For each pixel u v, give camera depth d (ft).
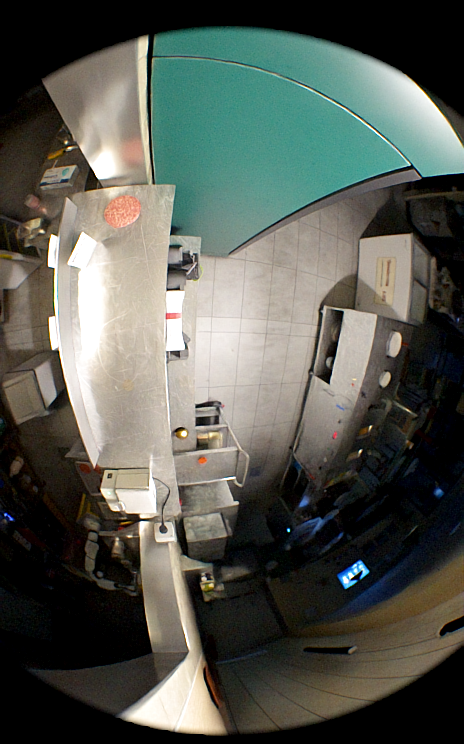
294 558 13.396
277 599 8.620
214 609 8.892
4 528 3.104
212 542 4.897
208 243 4.169
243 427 8.370
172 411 3.944
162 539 2.218
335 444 6.370
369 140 0.442
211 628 7.199
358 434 6.462
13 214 2.574
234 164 1.188
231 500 5.952
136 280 1.491
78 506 7.858
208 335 6.527
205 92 0.303
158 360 1.816
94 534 4.987
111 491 1.838
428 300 5.141
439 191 3.137
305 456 8.332
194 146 0.904
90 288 1.390
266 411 8.371
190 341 3.520
